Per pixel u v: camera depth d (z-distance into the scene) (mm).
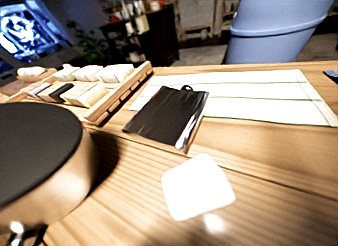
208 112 181
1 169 74
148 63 294
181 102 171
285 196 100
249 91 194
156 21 1603
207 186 95
